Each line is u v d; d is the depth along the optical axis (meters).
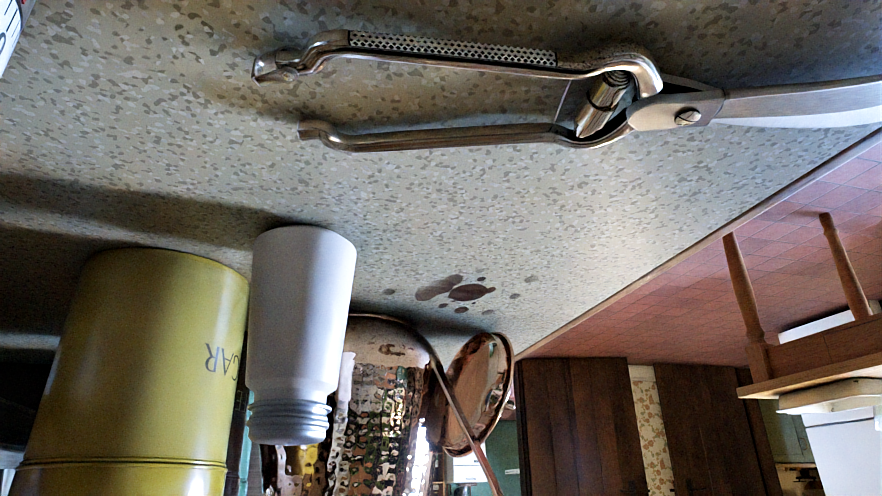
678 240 0.310
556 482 3.922
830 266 2.712
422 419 0.384
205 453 0.285
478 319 0.437
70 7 0.156
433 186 0.251
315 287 0.264
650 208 0.275
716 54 0.179
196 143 0.217
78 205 0.260
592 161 0.235
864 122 0.202
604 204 0.270
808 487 4.963
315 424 0.247
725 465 4.361
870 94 0.183
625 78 0.174
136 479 0.253
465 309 0.412
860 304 1.996
